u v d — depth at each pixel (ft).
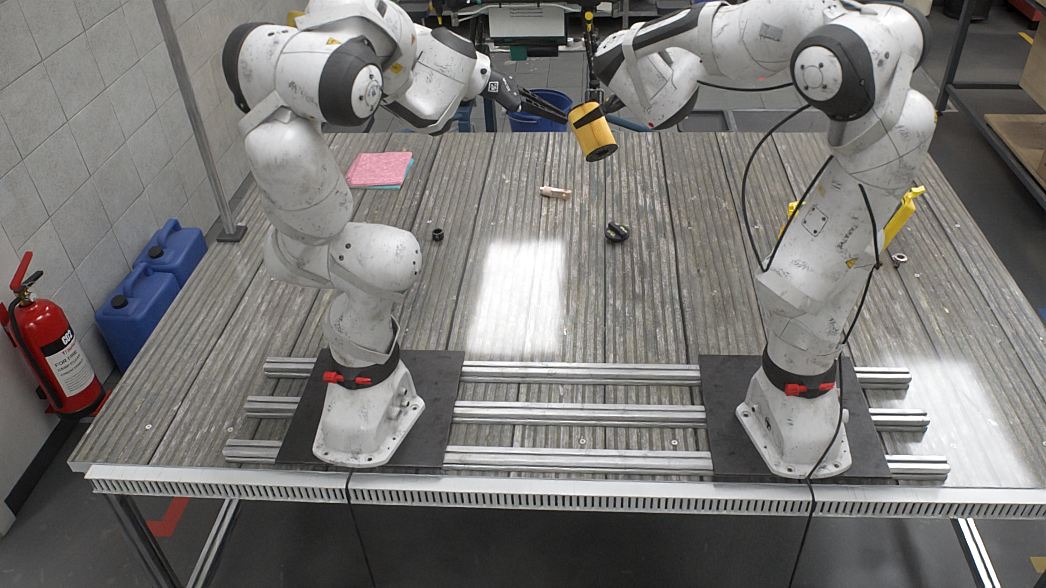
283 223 3.649
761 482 4.401
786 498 4.321
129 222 9.338
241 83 3.334
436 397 4.839
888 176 3.362
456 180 7.161
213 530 6.414
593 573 6.808
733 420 4.615
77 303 8.384
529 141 7.717
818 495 4.329
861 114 3.224
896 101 3.208
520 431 4.759
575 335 5.434
